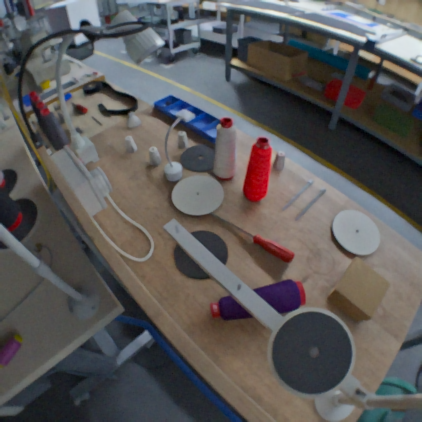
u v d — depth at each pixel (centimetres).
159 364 105.3
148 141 75.8
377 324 41.9
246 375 38.1
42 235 59.8
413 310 42.7
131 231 56.1
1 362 37.3
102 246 31.1
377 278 42.3
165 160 70.3
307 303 45.6
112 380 99.4
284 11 180.4
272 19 184.5
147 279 49.1
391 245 52.6
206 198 60.5
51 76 117.4
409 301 44.0
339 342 29.3
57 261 55.3
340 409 32.4
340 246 53.1
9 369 38.7
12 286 50.6
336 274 49.0
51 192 171.2
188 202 59.8
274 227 56.5
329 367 27.4
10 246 28.7
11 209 35.0
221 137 54.9
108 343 95.7
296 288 41.5
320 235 54.9
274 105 238.5
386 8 269.4
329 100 203.4
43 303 48.7
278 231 55.8
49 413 85.7
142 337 100.6
